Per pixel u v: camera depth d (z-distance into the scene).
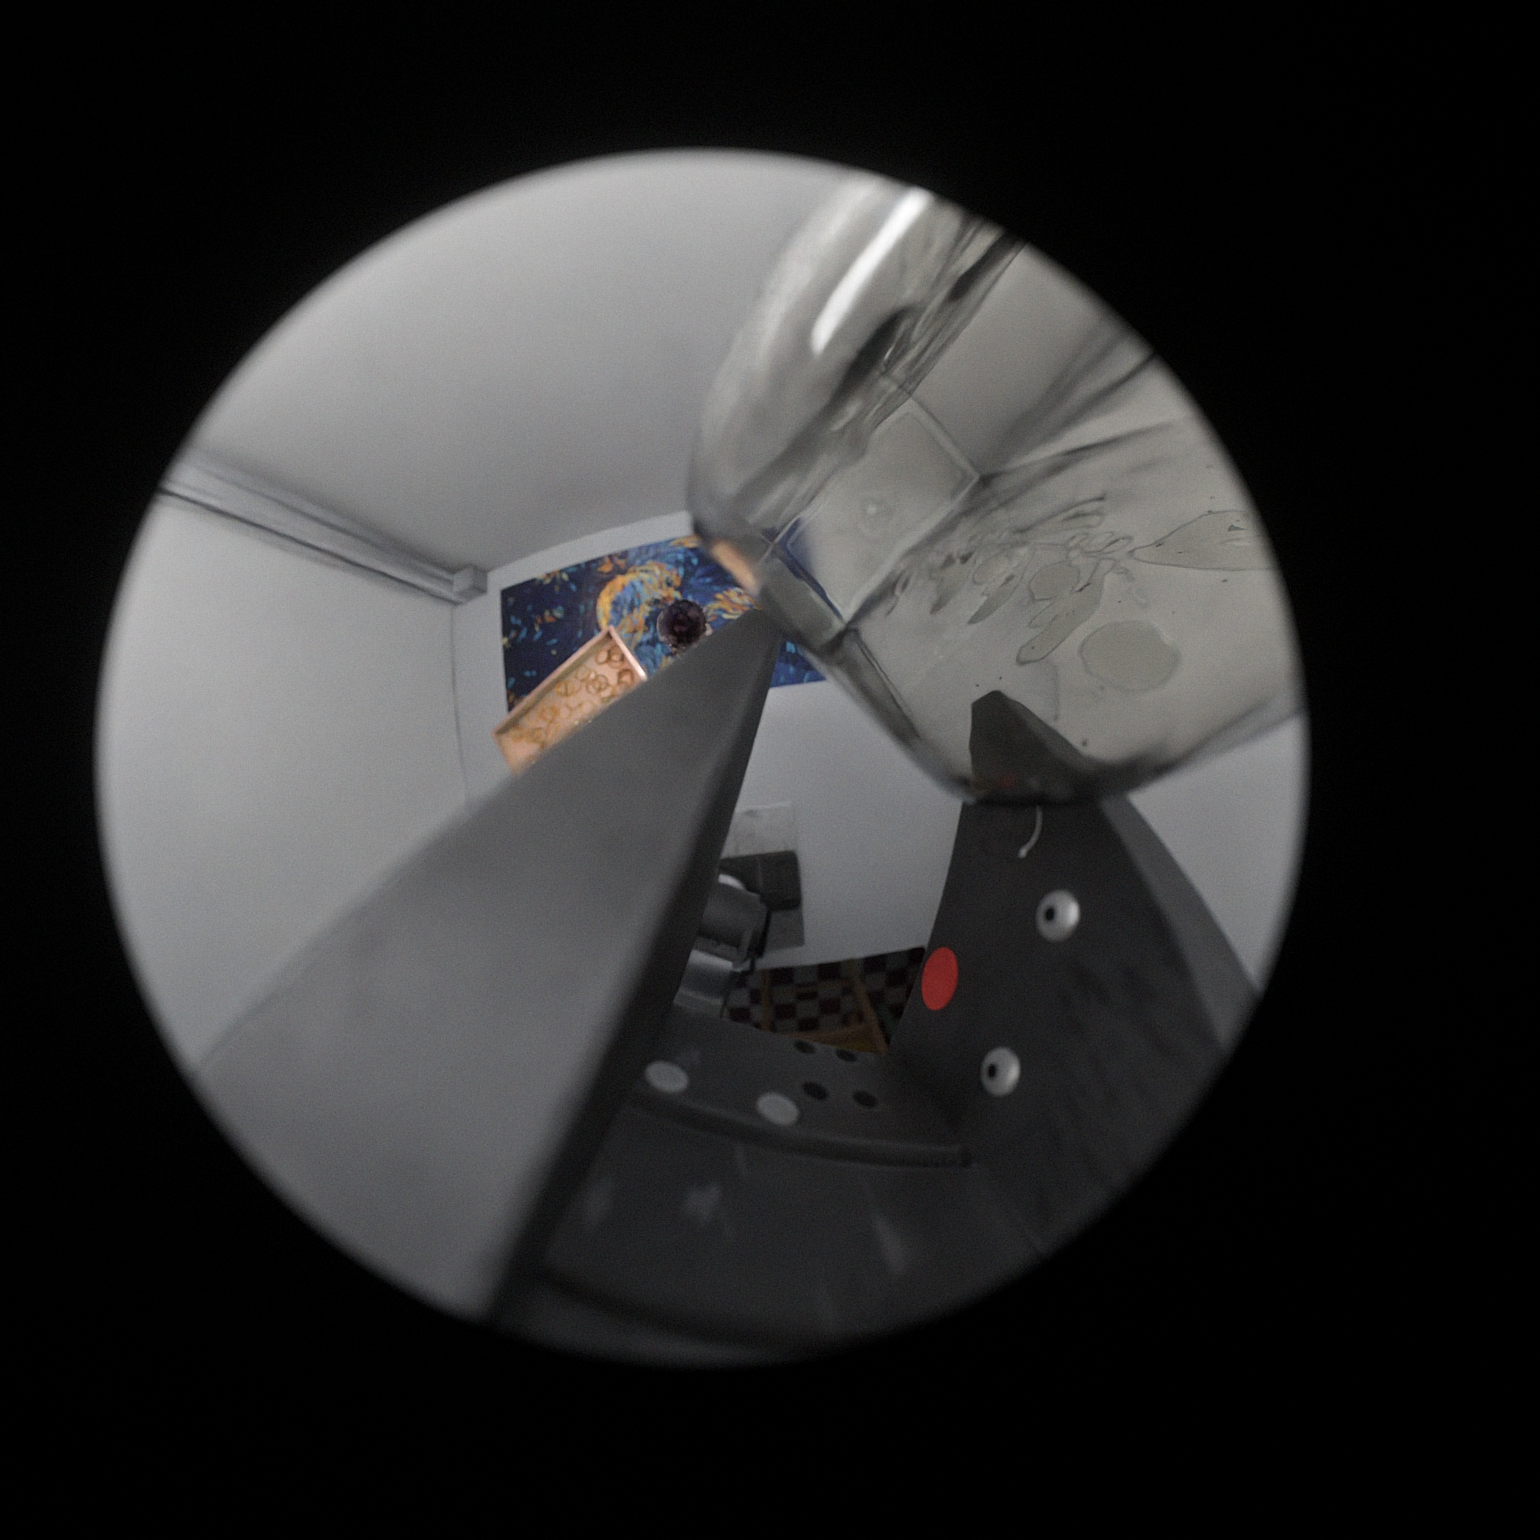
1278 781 0.084
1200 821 0.158
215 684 0.157
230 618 0.165
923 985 0.053
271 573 0.199
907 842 0.410
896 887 0.414
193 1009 0.094
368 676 0.334
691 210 0.079
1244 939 0.098
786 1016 1.356
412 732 0.401
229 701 0.171
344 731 0.299
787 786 0.427
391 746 0.365
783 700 0.421
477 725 0.483
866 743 0.410
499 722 0.477
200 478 0.093
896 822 0.410
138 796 0.091
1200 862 0.154
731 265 0.117
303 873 0.230
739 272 0.123
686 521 0.422
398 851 0.355
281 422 0.116
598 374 0.198
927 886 0.408
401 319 0.099
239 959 0.147
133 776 0.088
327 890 0.252
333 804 0.277
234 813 0.171
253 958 0.159
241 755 0.182
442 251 0.069
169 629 0.111
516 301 0.119
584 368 0.189
